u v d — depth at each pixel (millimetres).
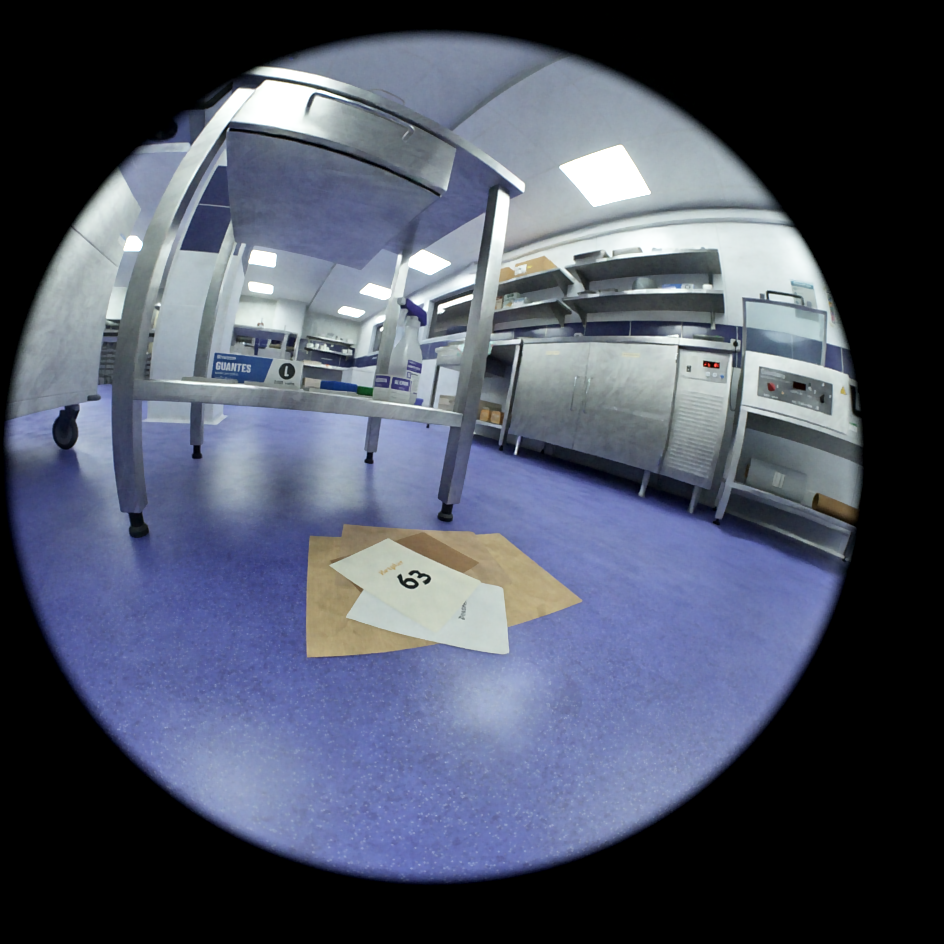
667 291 1283
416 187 380
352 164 312
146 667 118
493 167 410
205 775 63
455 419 564
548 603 360
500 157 1373
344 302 5854
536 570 455
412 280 4320
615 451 1362
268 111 165
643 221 1439
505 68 532
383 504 664
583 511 859
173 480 499
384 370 971
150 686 104
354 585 343
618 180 1199
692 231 1137
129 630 139
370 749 135
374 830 67
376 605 313
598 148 967
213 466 659
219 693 138
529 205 1920
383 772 117
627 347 1274
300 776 96
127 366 224
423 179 360
